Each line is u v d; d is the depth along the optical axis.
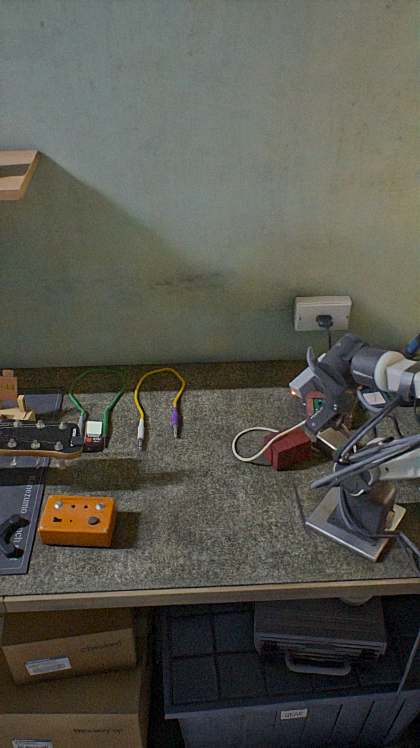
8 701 1.396
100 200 1.248
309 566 1.052
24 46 1.077
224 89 1.135
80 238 1.294
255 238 1.314
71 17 1.054
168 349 1.474
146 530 1.110
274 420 1.336
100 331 1.434
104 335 1.441
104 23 1.062
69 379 1.446
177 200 1.256
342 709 1.371
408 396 0.862
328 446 1.240
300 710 1.368
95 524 1.066
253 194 1.256
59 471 1.221
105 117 1.153
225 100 1.146
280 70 1.120
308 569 1.047
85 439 1.112
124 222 1.278
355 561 1.060
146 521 1.126
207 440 1.288
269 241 1.320
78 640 1.349
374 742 1.551
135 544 1.087
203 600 1.033
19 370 1.473
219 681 1.339
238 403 1.379
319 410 1.094
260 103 1.152
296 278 1.376
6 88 1.116
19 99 1.128
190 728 1.384
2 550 1.061
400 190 1.266
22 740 1.454
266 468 1.227
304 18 1.073
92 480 1.203
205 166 1.217
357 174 1.242
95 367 1.481
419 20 1.083
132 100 1.138
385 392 1.408
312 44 1.097
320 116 1.171
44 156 1.190
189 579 1.033
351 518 1.067
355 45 1.102
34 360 1.473
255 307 1.416
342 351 0.962
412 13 1.076
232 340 1.467
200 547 1.082
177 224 1.286
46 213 1.258
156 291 1.378
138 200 1.252
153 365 1.487
